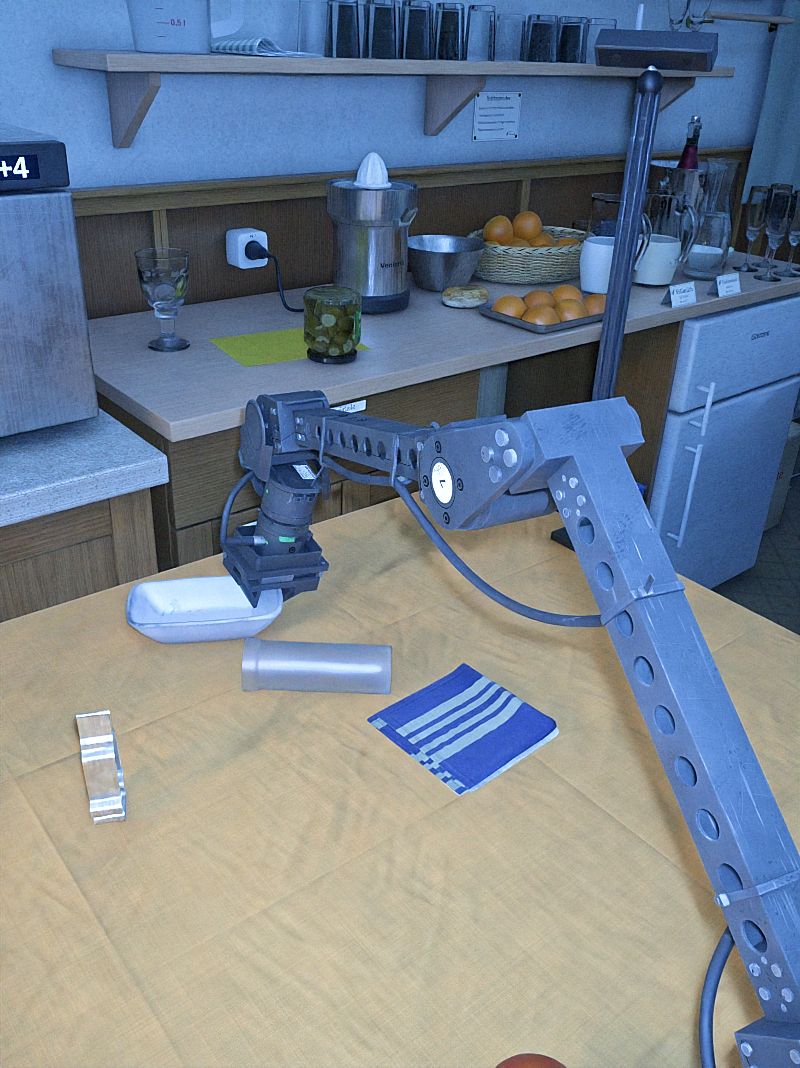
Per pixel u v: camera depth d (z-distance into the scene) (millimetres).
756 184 2835
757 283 2185
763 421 2416
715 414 2245
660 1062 620
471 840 785
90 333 1643
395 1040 627
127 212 1708
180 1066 606
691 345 2075
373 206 1711
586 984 669
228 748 875
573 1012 650
